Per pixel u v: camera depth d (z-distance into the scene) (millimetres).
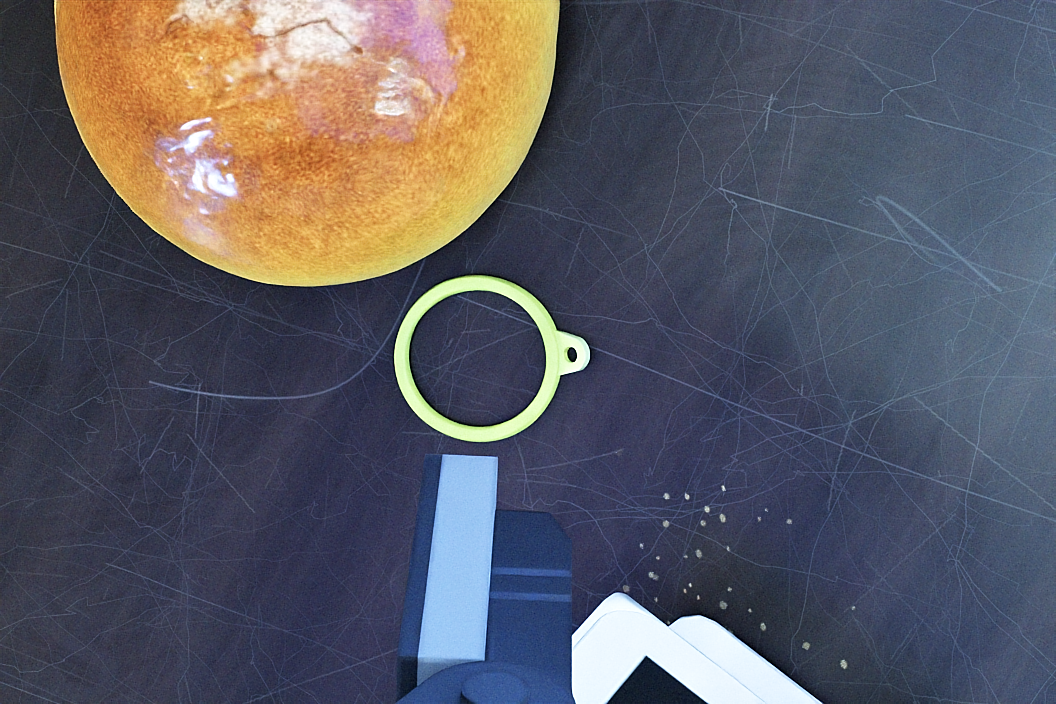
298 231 384
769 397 406
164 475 439
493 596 177
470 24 373
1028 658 398
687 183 407
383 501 428
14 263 444
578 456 417
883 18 396
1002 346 395
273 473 433
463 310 421
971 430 397
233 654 438
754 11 402
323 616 433
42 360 444
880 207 399
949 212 395
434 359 423
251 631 437
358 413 428
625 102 409
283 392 431
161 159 383
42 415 445
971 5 392
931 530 400
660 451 413
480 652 161
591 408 415
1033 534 396
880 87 397
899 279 399
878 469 402
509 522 188
